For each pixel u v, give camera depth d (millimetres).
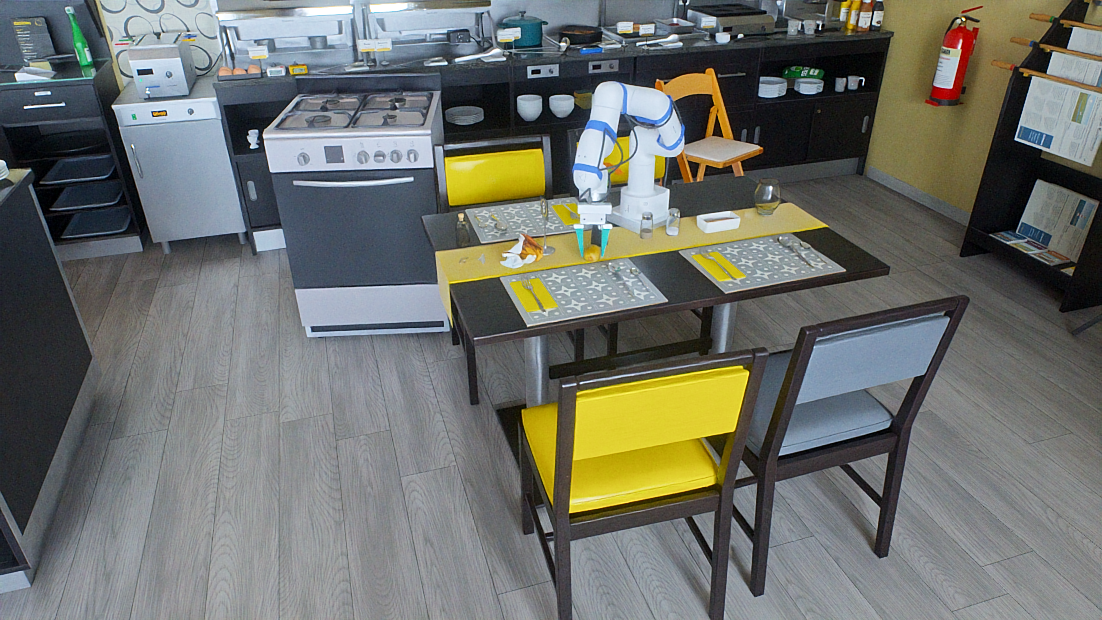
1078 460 2524
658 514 1794
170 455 2583
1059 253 3615
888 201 4546
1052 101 3291
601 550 2202
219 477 2485
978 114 4036
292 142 2745
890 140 4692
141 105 3569
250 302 3518
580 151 2025
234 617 2012
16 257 2266
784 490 2412
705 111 4369
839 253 2197
